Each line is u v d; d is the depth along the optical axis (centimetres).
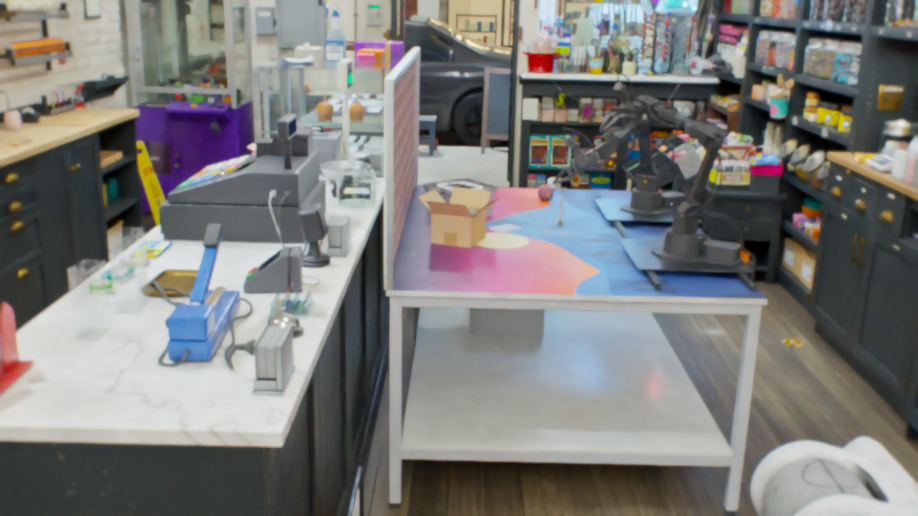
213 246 197.8
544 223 366.8
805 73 521.3
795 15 538.7
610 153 338.5
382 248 378.7
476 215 330.6
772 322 486.5
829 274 448.7
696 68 695.9
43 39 504.8
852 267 422.5
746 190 546.1
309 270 243.4
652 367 363.7
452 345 381.2
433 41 1041.0
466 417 316.8
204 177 272.6
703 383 407.0
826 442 355.4
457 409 322.7
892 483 46.3
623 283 292.5
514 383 345.5
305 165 276.6
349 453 279.1
